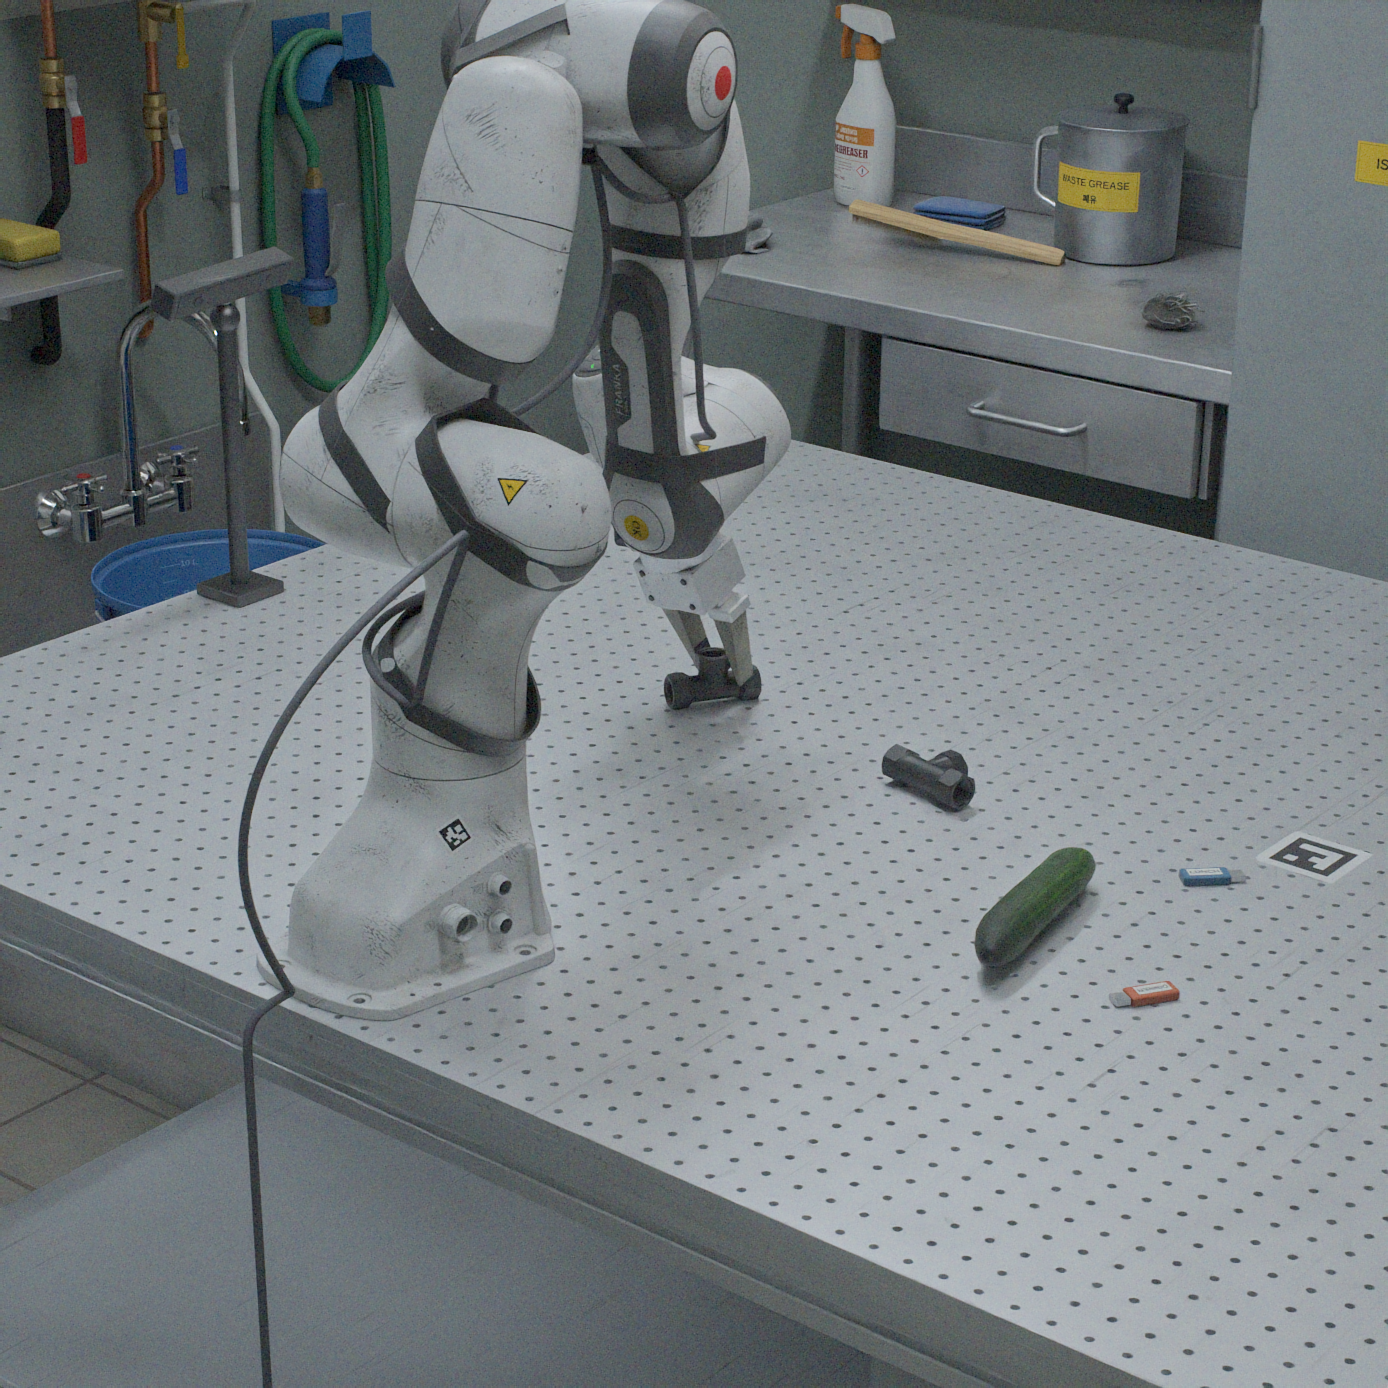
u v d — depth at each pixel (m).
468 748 2.006
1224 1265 1.718
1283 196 2.876
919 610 2.753
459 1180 2.814
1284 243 2.891
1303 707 2.534
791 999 2.020
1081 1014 2.005
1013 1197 1.785
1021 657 2.637
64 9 3.379
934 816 2.310
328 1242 2.710
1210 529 3.895
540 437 1.947
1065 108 3.838
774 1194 1.784
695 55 1.960
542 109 1.923
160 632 2.668
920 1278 1.701
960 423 3.425
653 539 2.256
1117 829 2.291
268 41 3.645
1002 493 3.084
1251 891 2.190
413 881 2.004
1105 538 2.951
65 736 2.438
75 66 3.413
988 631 2.698
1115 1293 1.689
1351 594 2.805
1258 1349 1.639
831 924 2.129
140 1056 3.414
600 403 2.328
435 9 3.869
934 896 2.175
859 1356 2.552
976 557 2.891
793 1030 1.979
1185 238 3.765
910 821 2.300
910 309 3.417
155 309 2.589
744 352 4.303
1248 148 3.690
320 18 3.701
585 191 4.208
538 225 1.930
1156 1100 1.897
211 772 2.372
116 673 2.572
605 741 2.443
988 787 2.364
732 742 2.445
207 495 3.745
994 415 3.348
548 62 1.969
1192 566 2.874
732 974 2.054
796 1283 1.795
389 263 1.977
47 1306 2.607
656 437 2.209
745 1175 1.804
